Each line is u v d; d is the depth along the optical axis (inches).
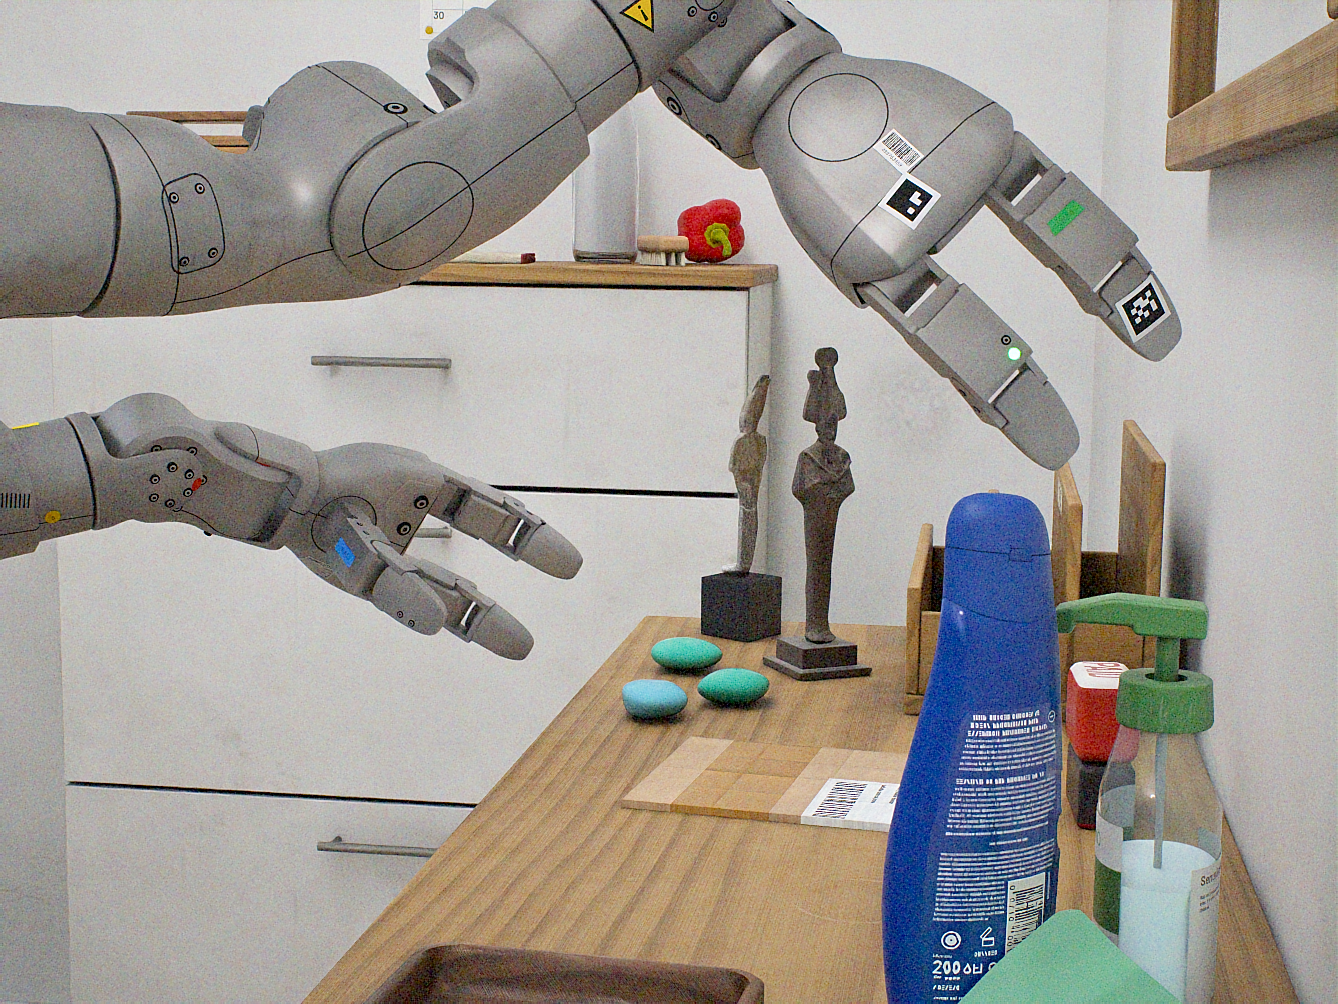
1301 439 31.76
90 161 24.73
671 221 95.81
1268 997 29.07
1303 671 30.82
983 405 29.07
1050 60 92.19
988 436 94.89
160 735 92.61
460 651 89.87
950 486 95.47
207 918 93.47
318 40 97.25
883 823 36.78
